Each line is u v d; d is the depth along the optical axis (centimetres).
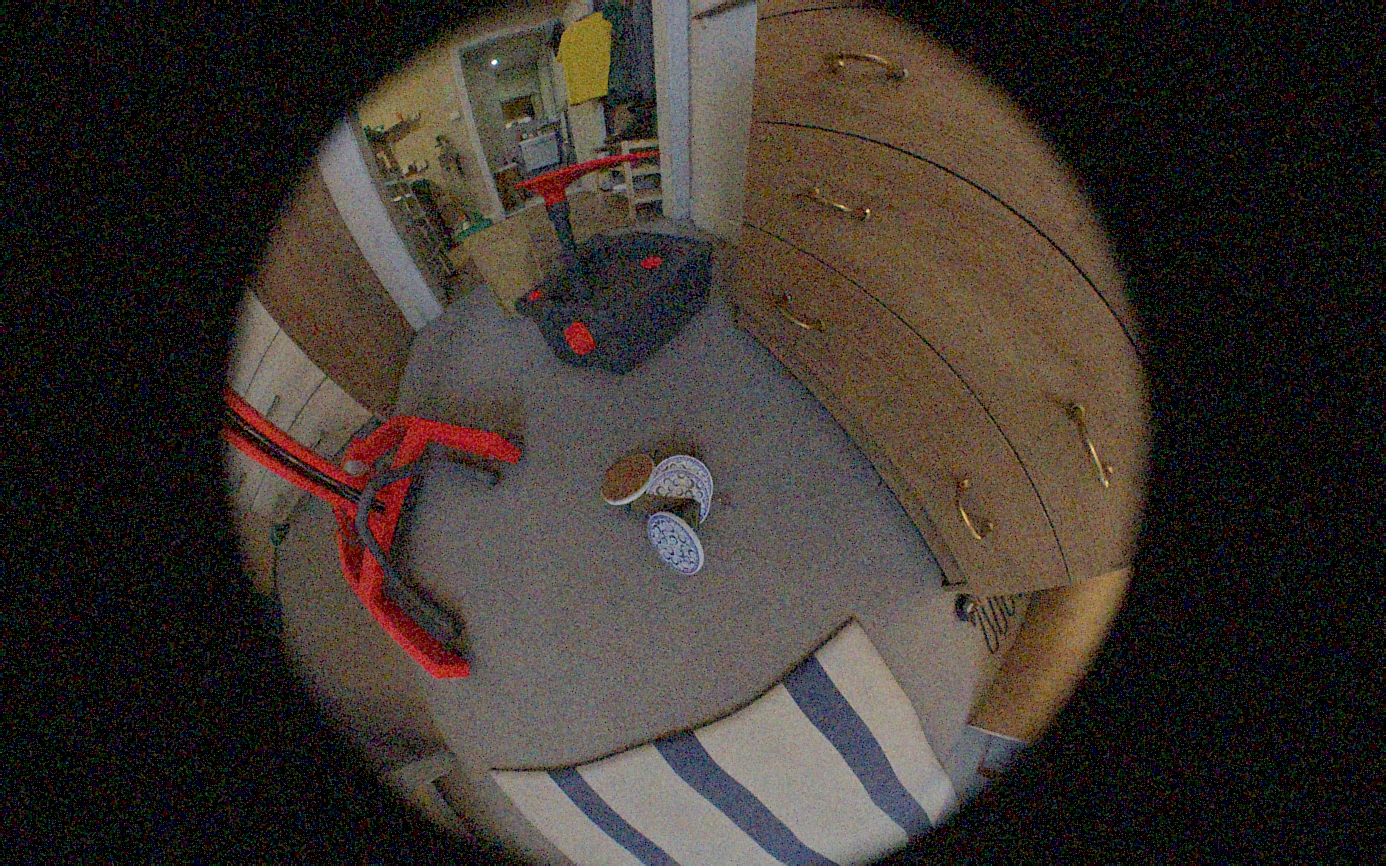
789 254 33.7
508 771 13.1
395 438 42.7
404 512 34.8
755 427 47.8
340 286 26.8
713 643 30.3
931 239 14.9
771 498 41.1
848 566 34.7
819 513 39.5
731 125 50.9
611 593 34.0
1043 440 10.7
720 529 38.9
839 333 33.8
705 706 25.0
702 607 33.1
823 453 44.9
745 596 33.7
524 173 215.0
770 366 55.3
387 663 18.2
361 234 29.2
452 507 39.3
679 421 48.6
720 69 33.0
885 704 20.4
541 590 33.4
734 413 49.3
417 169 74.1
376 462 43.3
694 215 106.2
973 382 17.9
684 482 39.1
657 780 16.7
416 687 18.0
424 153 66.8
